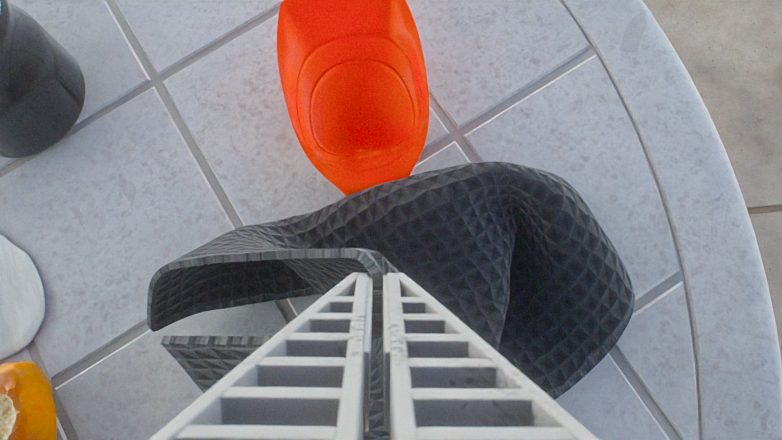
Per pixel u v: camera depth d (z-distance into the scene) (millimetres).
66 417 288
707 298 281
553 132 308
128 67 335
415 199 266
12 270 305
